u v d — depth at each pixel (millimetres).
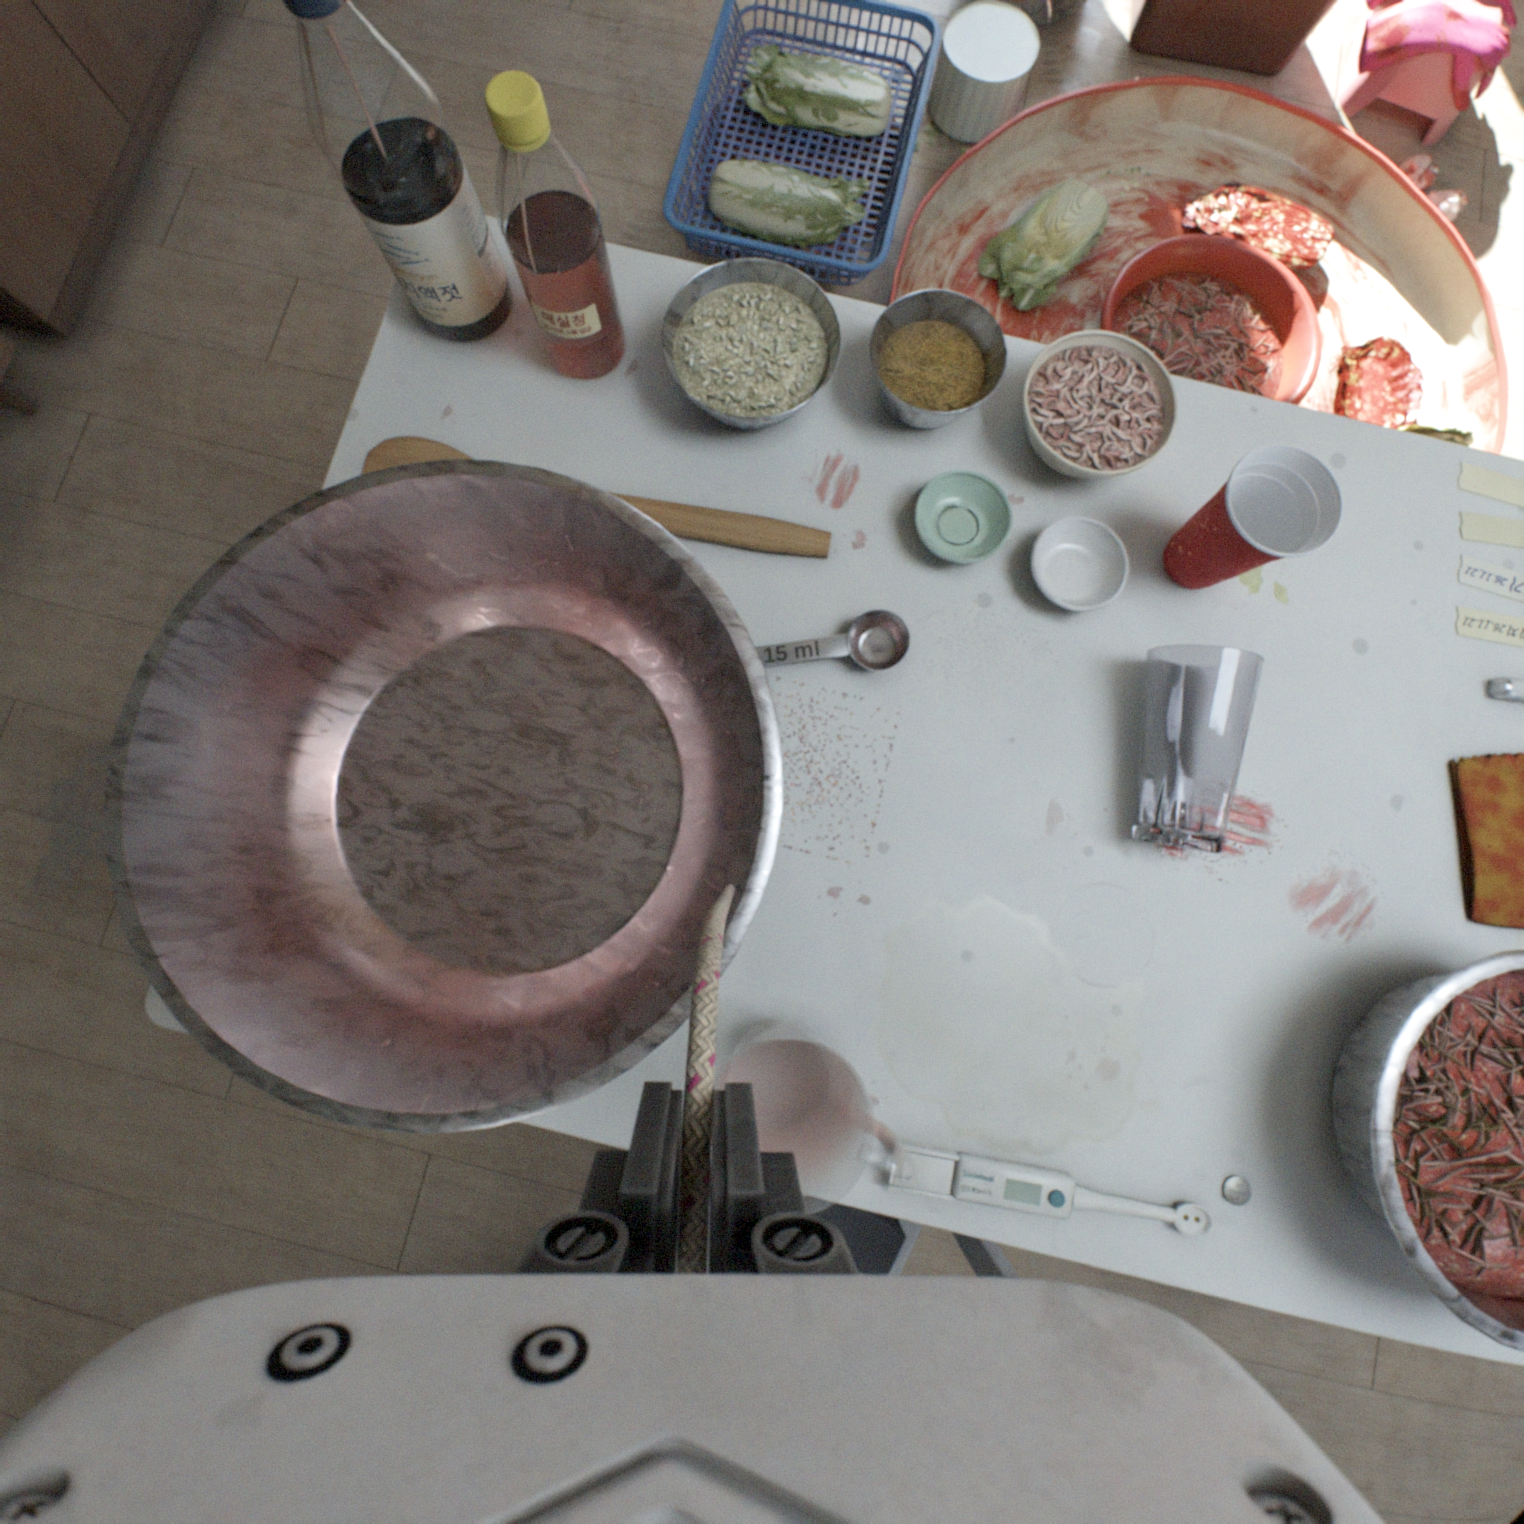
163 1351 59
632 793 584
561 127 1520
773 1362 60
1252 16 1458
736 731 510
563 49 1548
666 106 1531
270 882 529
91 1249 1205
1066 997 570
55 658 1345
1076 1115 558
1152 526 626
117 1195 1218
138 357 1432
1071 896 581
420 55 1540
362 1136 1237
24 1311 1189
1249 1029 568
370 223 524
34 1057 1246
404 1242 1215
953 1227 545
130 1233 1209
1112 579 600
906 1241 1089
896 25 1570
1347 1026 570
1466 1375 1210
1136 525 626
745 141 1382
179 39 1496
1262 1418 57
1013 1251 1228
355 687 582
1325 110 1558
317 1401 55
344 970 532
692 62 1548
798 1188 121
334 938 544
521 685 595
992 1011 568
